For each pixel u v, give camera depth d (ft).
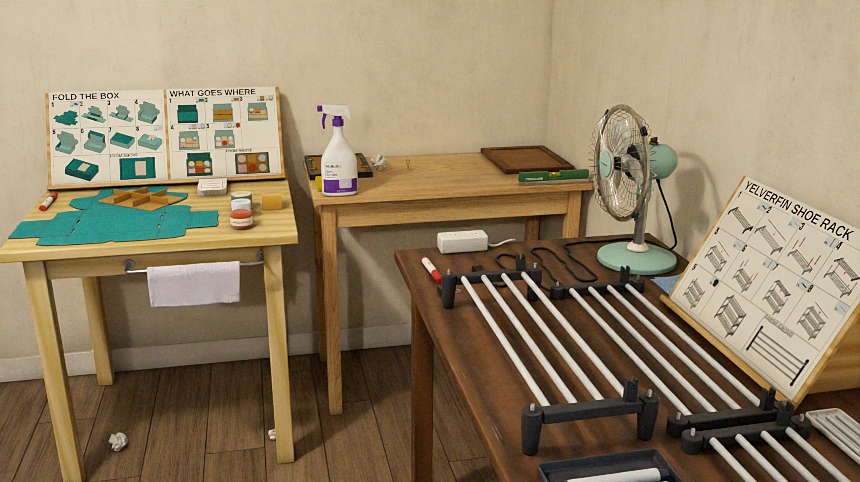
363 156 8.948
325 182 7.664
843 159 4.723
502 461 3.889
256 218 7.288
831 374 4.491
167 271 6.684
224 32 8.423
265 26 8.492
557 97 9.157
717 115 5.996
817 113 4.917
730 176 5.883
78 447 7.363
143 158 8.213
